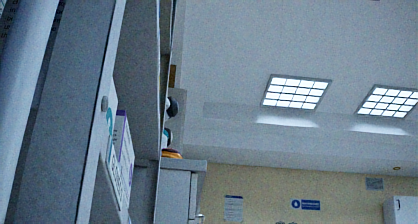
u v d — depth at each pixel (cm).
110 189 40.4
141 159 137.4
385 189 549.6
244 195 531.7
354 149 518.6
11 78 22.3
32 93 23.2
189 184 135.6
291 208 529.1
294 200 533.7
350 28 381.8
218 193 530.2
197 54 392.7
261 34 396.3
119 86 98.5
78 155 26.3
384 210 531.7
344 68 433.6
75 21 30.5
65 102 27.7
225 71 449.2
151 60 89.5
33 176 25.5
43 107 27.4
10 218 52.1
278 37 398.6
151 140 121.5
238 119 495.7
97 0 31.5
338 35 391.0
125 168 90.3
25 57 23.1
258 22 382.5
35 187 25.2
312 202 534.4
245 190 534.6
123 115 84.7
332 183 547.5
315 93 474.6
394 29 378.6
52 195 25.1
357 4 355.5
